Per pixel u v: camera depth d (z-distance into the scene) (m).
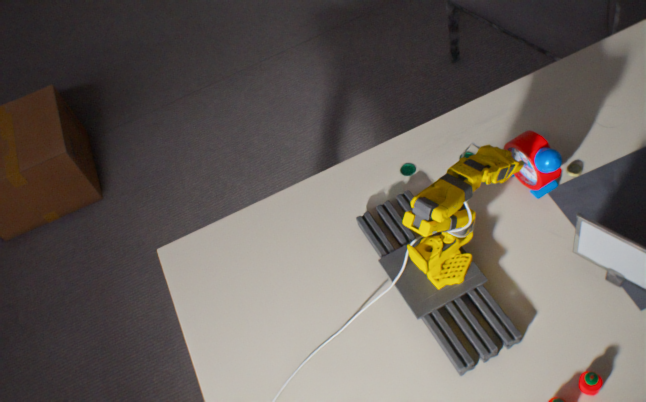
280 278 1.405
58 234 2.620
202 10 3.259
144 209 2.598
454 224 1.159
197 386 2.120
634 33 1.583
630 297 1.219
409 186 1.469
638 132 1.421
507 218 1.370
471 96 2.569
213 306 1.401
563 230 1.327
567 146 1.440
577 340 1.196
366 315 1.313
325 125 2.646
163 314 2.302
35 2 3.627
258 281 1.412
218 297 1.411
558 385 1.158
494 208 1.390
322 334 1.310
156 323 2.288
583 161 1.409
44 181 2.516
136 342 2.261
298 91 2.790
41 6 3.592
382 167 1.516
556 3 2.100
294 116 2.712
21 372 2.292
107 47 3.253
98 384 2.201
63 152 2.456
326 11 3.050
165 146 2.773
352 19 2.979
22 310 2.444
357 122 2.619
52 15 3.518
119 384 2.184
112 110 2.976
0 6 3.681
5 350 2.358
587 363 1.169
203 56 3.055
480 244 1.349
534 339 1.214
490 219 1.377
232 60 2.995
